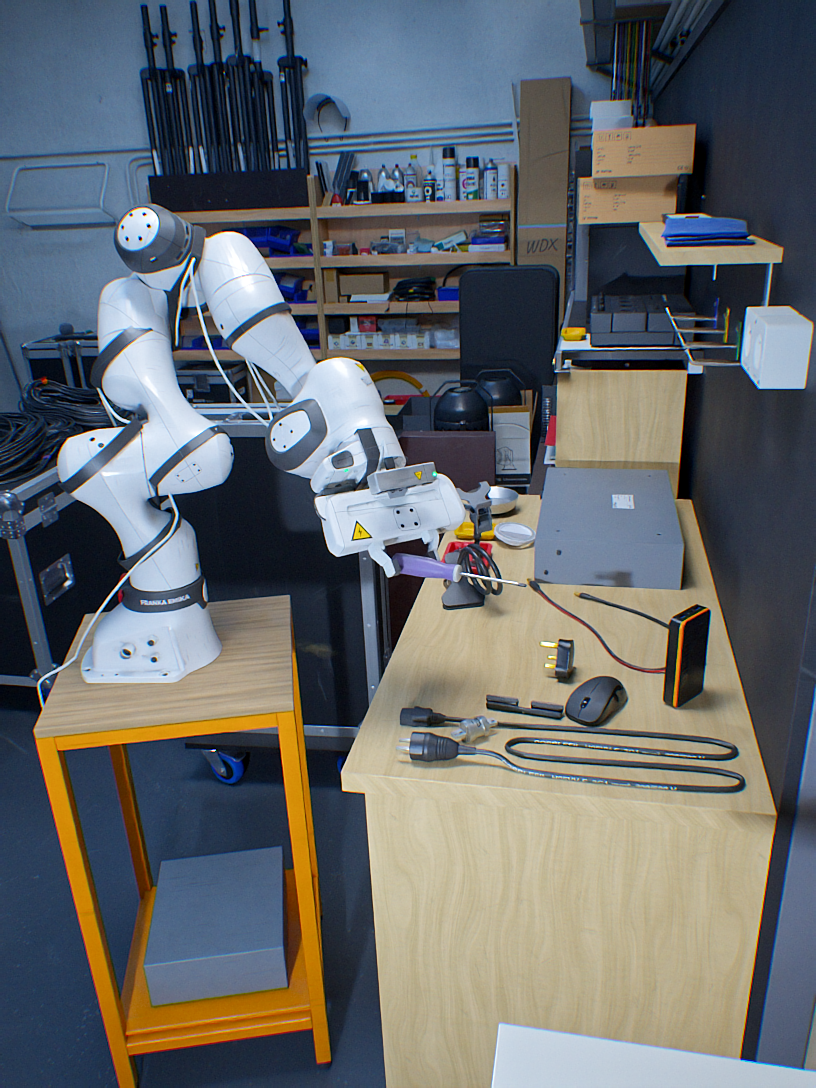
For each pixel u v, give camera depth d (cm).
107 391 133.4
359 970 180.6
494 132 437.7
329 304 471.3
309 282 487.4
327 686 226.6
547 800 107.5
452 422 310.4
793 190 106.8
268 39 445.2
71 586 273.9
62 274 517.2
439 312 460.8
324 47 441.2
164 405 130.1
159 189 466.5
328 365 120.7
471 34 425.5
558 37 418.5
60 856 215.8
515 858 112.2
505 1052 66.8
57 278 518.8
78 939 191.4
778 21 120.4
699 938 111.0
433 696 128.1
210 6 435.1
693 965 112.9
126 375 130.6
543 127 420.1
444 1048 128.5
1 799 237.4
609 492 180.2
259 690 133.9
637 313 191.4
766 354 96.5
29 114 485.0
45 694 274.2
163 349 134.7
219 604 162.3
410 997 125.9
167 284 134.8
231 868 174.3
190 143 465.4
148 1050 153.3
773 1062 116.1
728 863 105.8
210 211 465.4
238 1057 163.7
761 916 108.2
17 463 257.9
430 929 120.0
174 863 176.3
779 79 118.1
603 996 118.1
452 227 460.5
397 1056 131.3
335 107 450.9
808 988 110.2
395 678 133.2
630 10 282.5
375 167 458.1
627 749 113.5
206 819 226.1
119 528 132.0
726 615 143.9
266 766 245.7
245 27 445.3
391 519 115.8
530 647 140.1
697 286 204.5
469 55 429.2
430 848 114.5
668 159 195.9
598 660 135.5
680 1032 117.8
